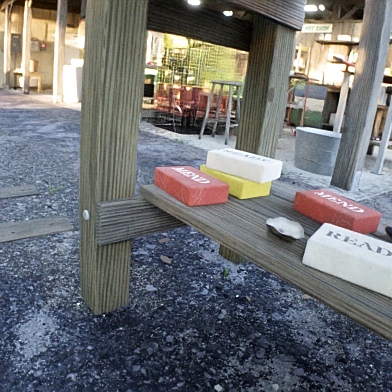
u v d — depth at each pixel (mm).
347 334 751
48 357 597
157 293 843
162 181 666
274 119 907
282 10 762
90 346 642
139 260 989
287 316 804
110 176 644
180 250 1078
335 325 782
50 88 11430
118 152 637
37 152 2131
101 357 617
